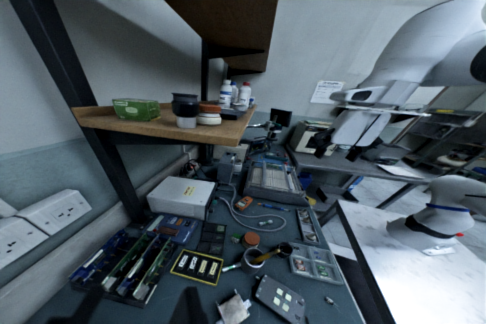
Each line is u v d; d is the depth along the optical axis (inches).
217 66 41.36
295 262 16.50
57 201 11.11
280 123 37.17
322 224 38.27
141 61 16.55
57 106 10.61
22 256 10.82
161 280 14.08
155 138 10.65
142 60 16.65
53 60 7.98
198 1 13.16
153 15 16.56
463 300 17.43
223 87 23.34
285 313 12.13
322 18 37.15
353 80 43.78
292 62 43.56
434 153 132.14
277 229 20.57
